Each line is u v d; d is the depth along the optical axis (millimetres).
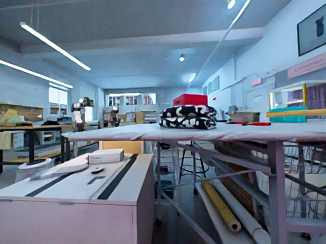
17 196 382
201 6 2382
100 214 357
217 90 5550
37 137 3610
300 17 2154
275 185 288
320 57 1872
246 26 2915
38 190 411
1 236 383
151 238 675
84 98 1104
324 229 274
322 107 1864
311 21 1988
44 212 372
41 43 3417
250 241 555
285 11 2415
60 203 363
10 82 3275
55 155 1911
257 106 3182
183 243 665
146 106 8172
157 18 2645
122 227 350
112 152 701
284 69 2455
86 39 3282
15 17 2561
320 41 1879
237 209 678
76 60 2709
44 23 2729
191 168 1693
